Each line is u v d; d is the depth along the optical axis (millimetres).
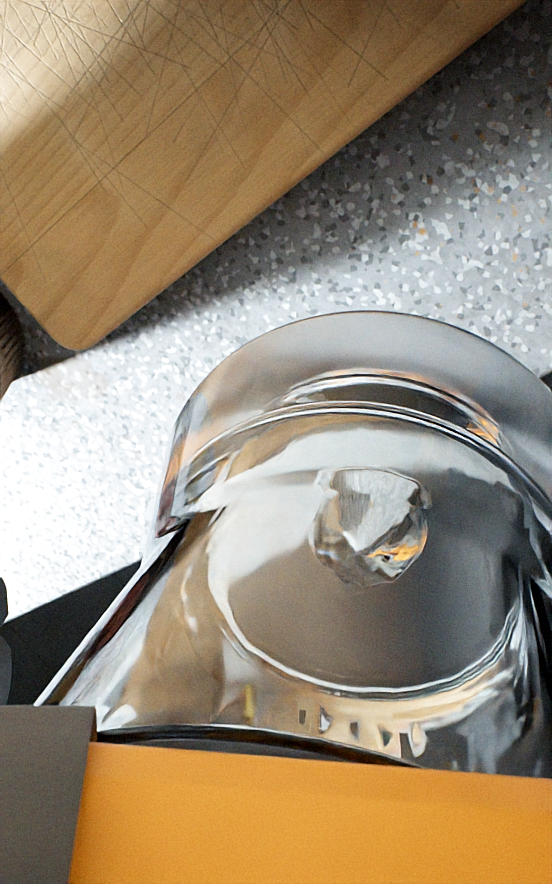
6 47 302
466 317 337
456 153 305
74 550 463
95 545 457
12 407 419
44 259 344
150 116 302
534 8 275
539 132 294
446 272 329
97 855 54
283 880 53
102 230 331
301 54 279
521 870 55
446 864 55
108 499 437
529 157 300
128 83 298
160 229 325
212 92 293
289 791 61
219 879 53
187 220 320
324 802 60
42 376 404
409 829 58
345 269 339
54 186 326
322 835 57
